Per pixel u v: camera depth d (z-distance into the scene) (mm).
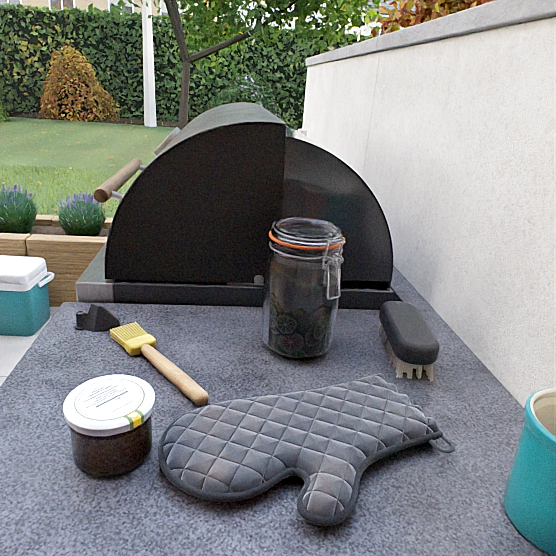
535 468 401
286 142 749
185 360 651
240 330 741
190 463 441
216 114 1028
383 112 1191
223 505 432
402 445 498
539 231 591
